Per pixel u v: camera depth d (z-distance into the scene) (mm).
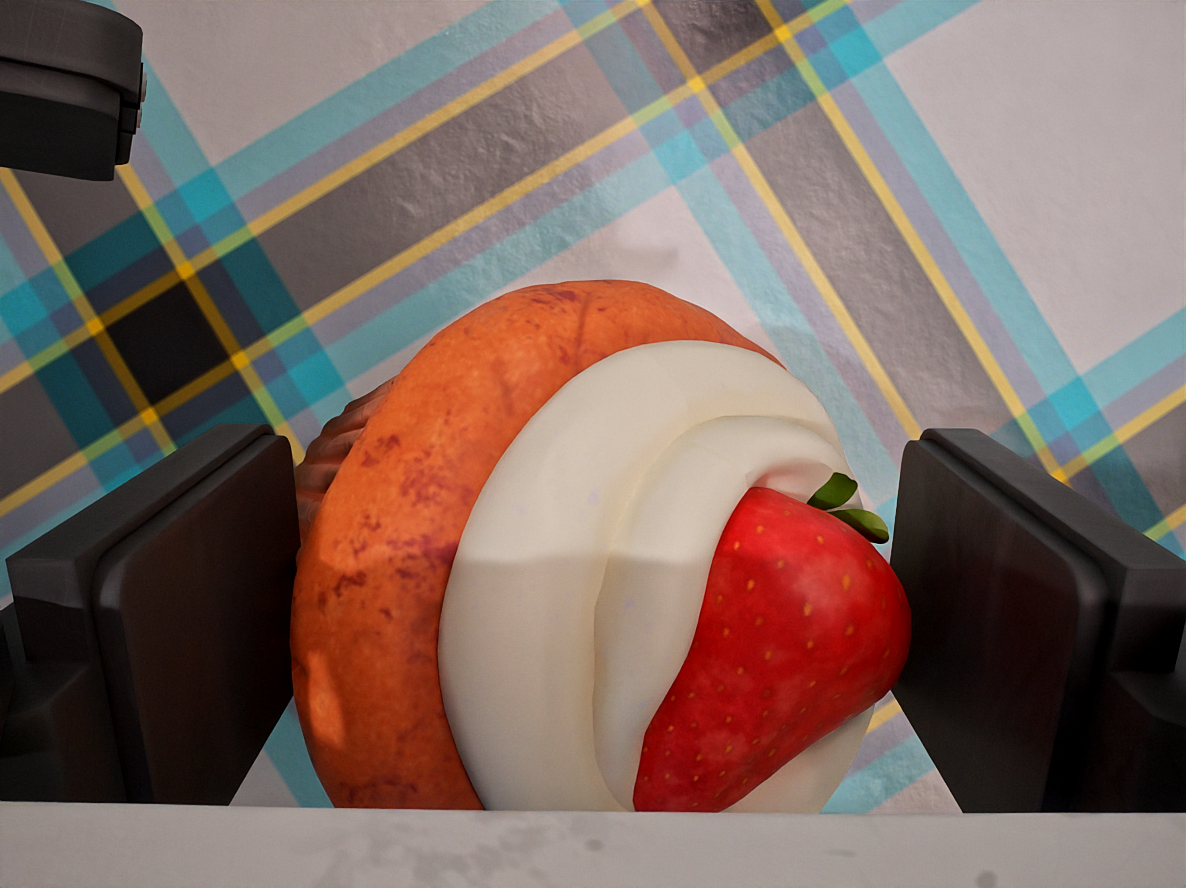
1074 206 191
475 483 81
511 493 76
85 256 183
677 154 188
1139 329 191
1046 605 65
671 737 78
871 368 188
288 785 182
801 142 189
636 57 188
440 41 187
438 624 79
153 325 183
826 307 188
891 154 190
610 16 188
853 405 188
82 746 60
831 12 190
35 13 58
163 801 67
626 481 78
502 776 73
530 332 87
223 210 184
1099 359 190
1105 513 68
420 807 80
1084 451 189
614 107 188
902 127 190
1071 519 67
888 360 188
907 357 189
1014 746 70
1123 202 191
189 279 184
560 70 187
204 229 184
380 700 78
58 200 183
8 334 182
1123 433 190
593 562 75
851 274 189
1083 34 192
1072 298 190
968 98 191
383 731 78
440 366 86
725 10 189
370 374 184
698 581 74
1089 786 62
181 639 71
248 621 85
